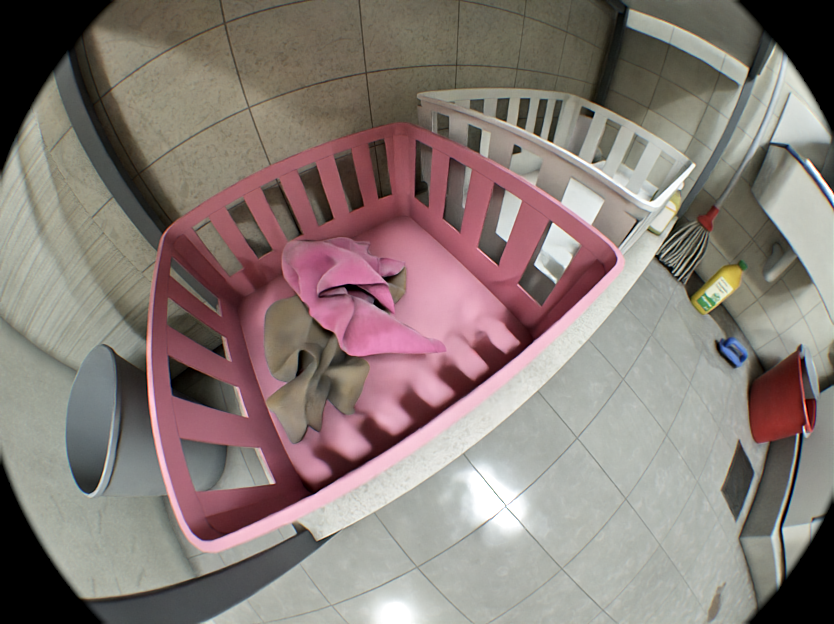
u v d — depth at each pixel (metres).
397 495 0.266
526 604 0.259
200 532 0.088
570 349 0.363
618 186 0.176
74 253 0.148
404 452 0.122
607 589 0.242
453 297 0.408
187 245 0.276
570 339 0.372
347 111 0.343
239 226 0.380
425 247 0.465
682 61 0.260
